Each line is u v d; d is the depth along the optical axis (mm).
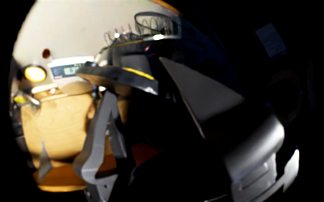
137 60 144
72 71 149
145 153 304
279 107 304
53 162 118
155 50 268
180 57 153
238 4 349
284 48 194
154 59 321
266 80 390
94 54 175
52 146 154
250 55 460
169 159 518
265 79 396
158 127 551
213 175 704
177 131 466
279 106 304
